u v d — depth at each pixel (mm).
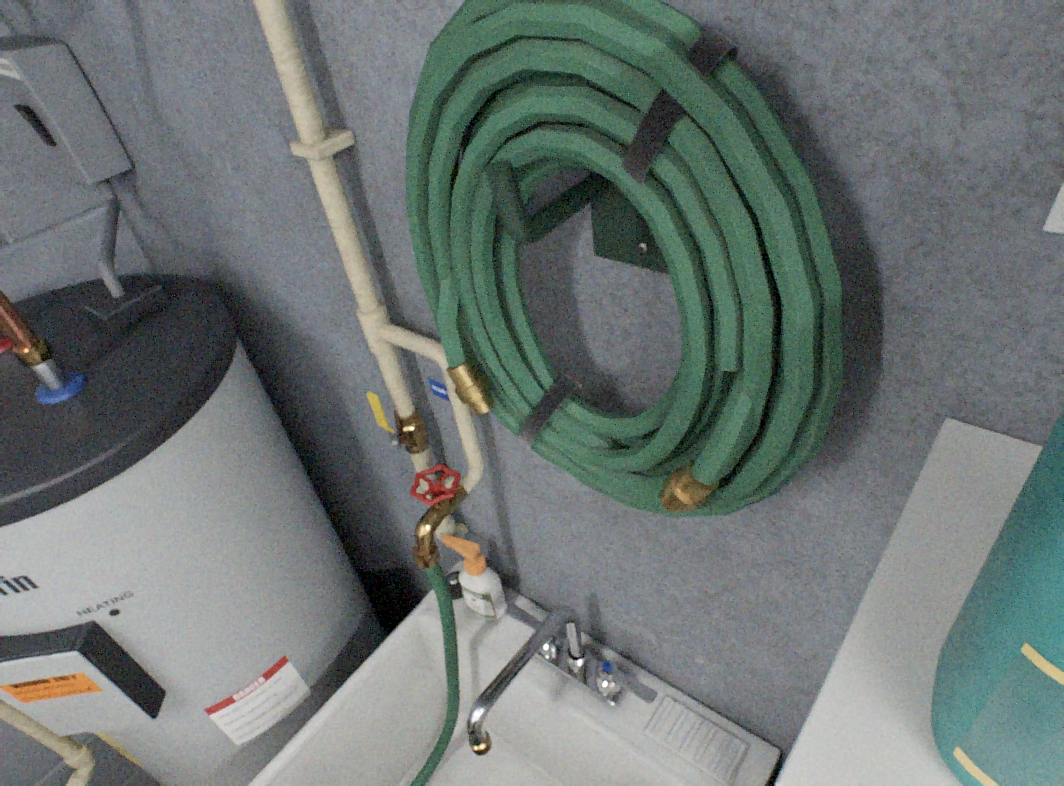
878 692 353
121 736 1085
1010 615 254
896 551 414
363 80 661
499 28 407
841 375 436
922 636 373
